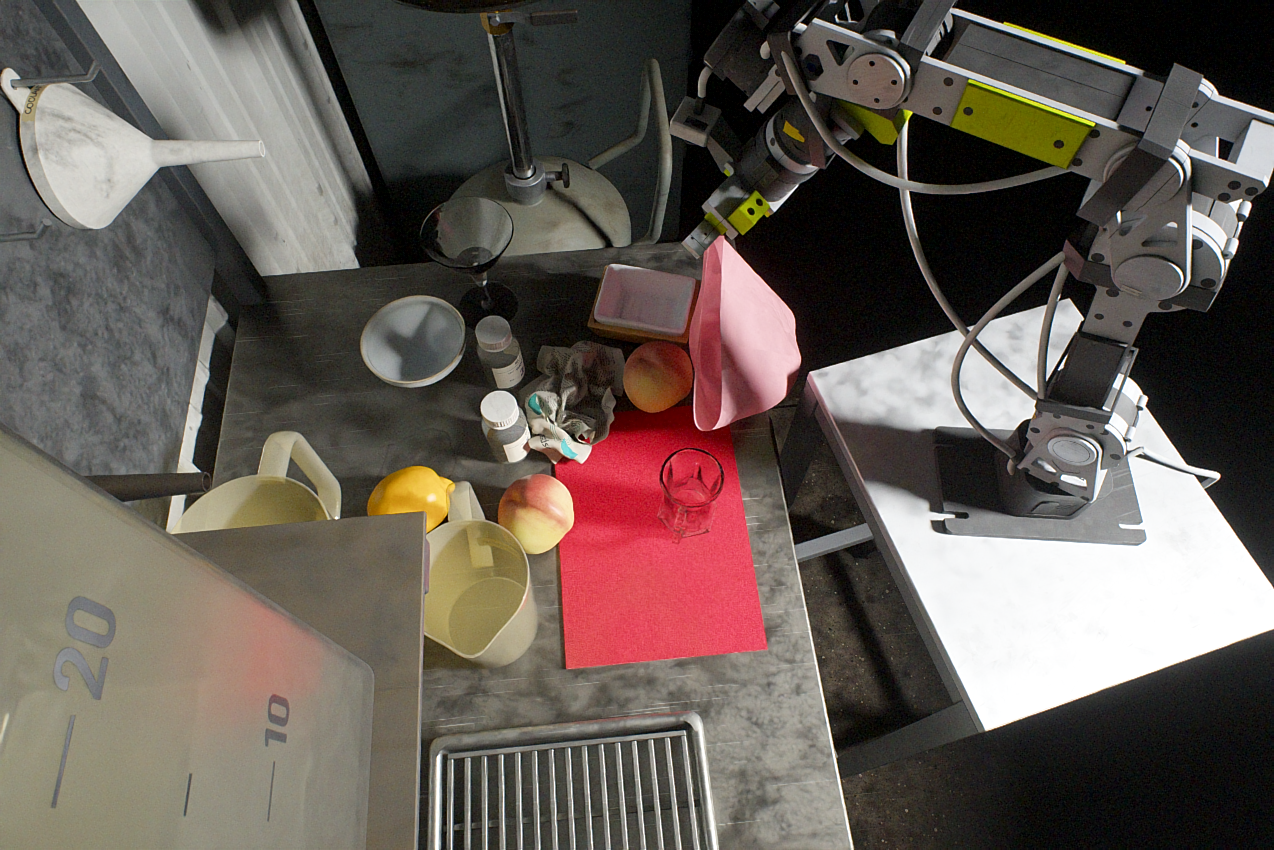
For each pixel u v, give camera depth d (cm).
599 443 94.6
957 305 212.9
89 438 69.3
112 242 75.2
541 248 142.7
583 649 83.6
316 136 153.5
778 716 80.6
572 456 91.3
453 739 75.8
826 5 59.1
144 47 93.8
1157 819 156.0
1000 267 218.5
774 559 88.1
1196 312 210.8
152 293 81.3
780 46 57.2
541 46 157.4
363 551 41.0
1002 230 224.5
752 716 80.6
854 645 172.2
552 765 74.9
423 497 84.9
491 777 78.0
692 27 266.3
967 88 53.2
